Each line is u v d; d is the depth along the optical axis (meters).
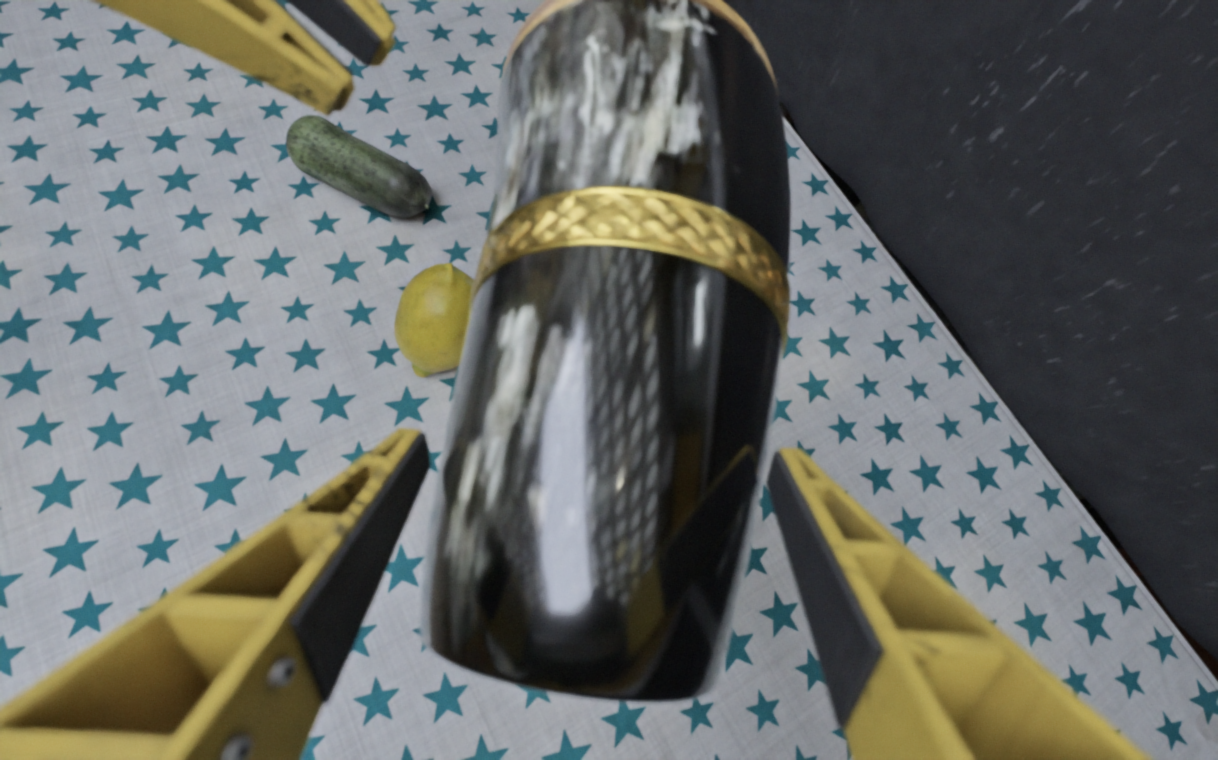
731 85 0.113
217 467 0.425
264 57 0.083
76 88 0.524
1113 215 0.412
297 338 0.469
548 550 0.079
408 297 0.415
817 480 0.088
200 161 0.516
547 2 0.128
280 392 0.451
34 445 0.412
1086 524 0.514
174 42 0.559
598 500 0.080
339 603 0.067
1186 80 0.348
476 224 0.534
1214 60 0.334
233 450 0.431
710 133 0.106
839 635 0.068
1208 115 0.347
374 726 0.381
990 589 0.479
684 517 0.083
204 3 0.075
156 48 0.553
